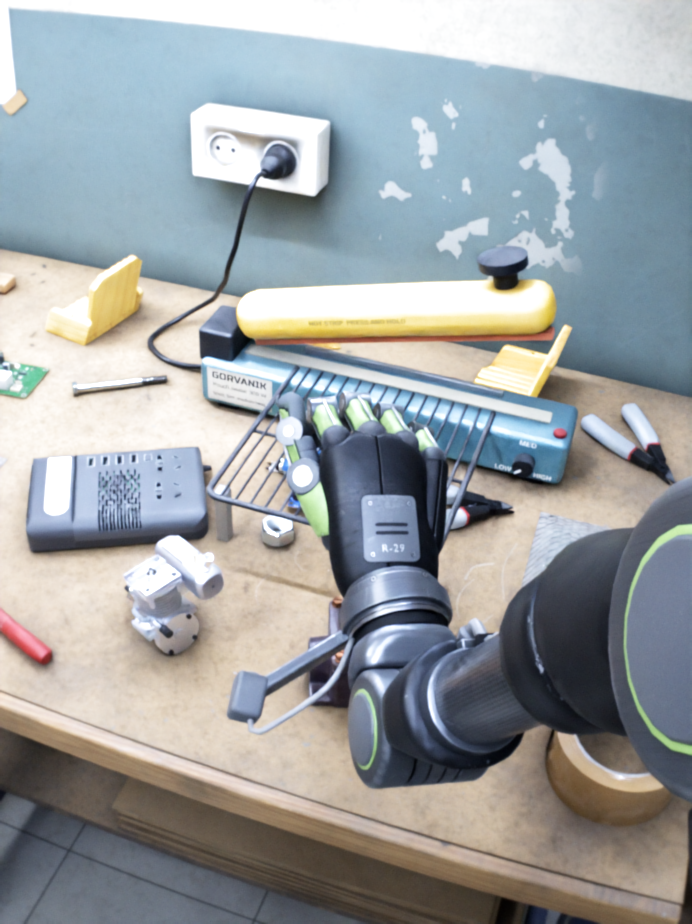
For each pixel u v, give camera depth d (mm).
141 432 1056
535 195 1095
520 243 1134
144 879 1518
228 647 829
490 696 413
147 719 764
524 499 1004
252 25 1081
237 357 1074
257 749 749
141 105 1183
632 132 1019
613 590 291
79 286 1301
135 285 1219
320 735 763
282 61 1096
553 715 360
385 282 1221
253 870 1321
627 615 279
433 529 606
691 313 1115
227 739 755
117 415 1078
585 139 1040
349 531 584
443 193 1129
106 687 786
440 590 569
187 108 1167
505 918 1299
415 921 1269
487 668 414
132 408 1090
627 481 1037
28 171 1291
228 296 1297
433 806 717
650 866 681
